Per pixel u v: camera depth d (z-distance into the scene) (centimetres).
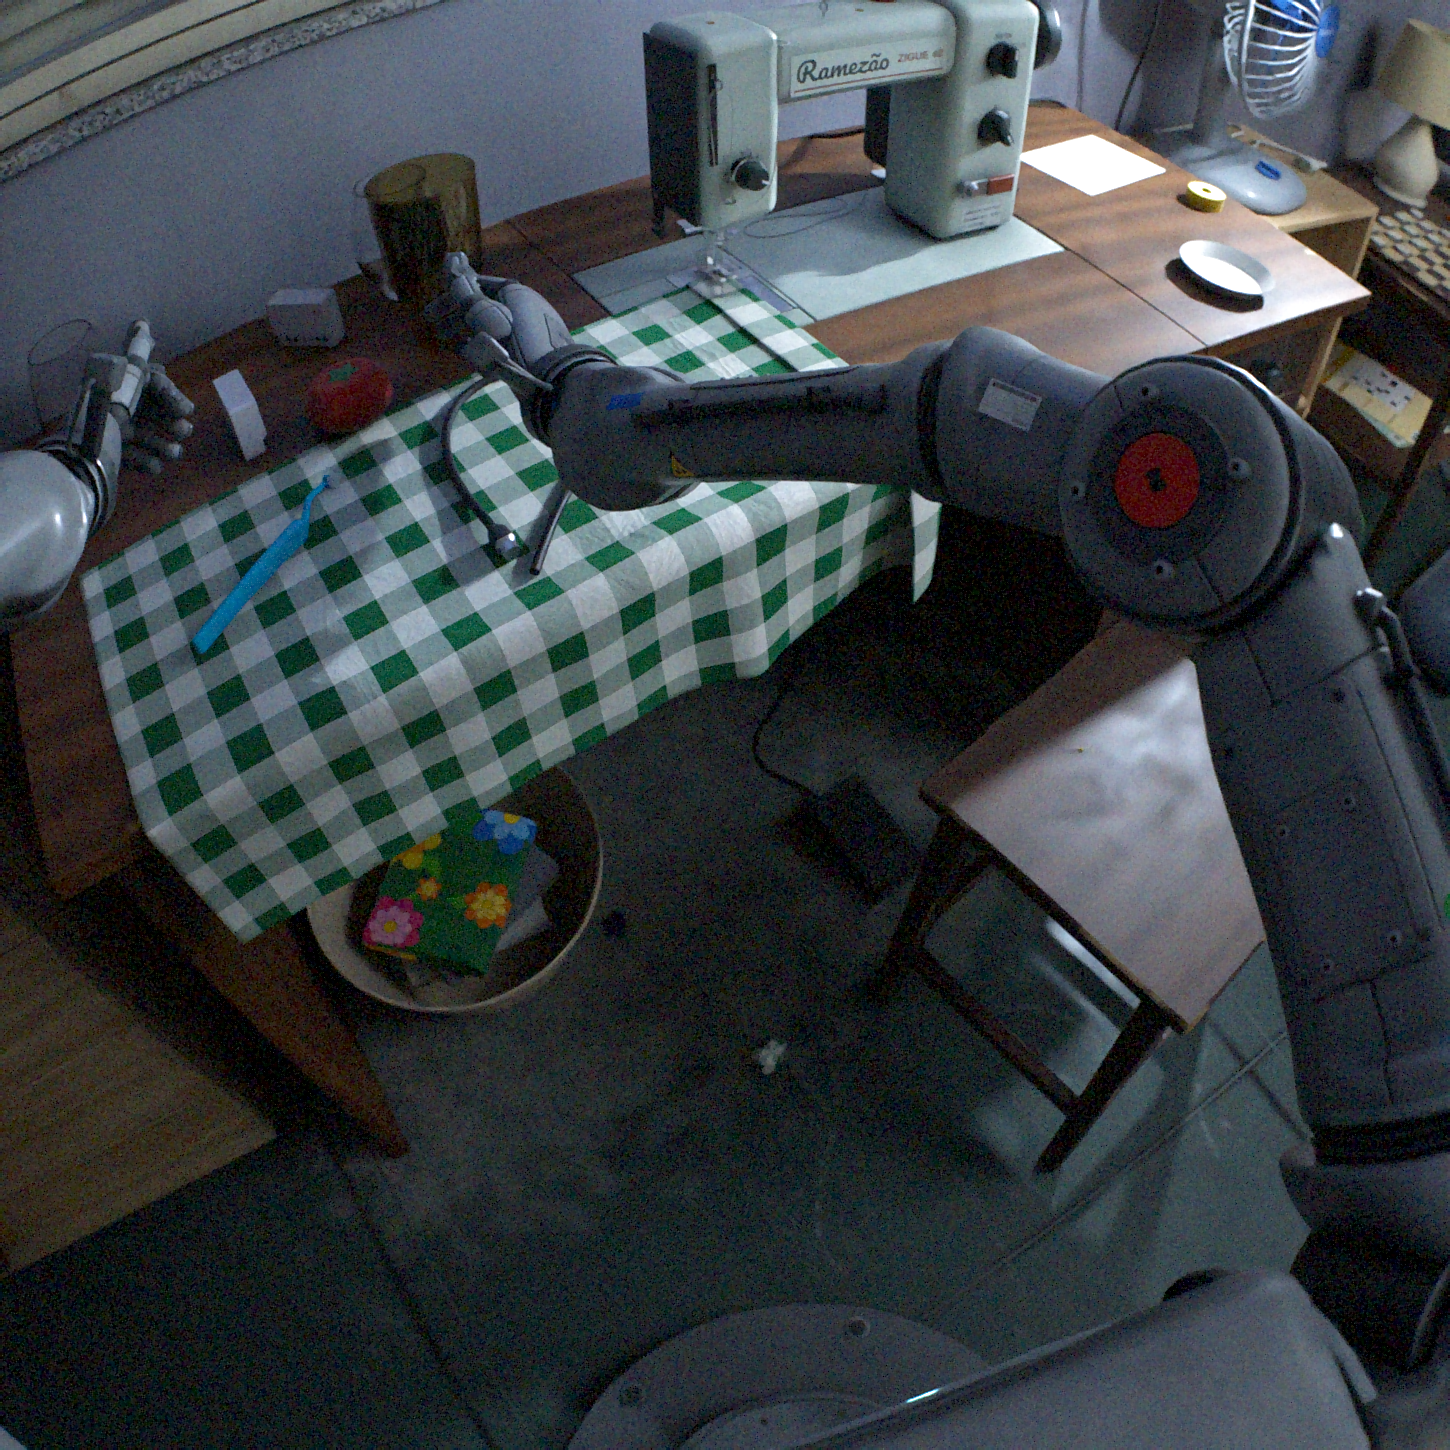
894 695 157.7
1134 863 90.4
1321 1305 28.9
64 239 71.0
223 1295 110.1
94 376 43.5
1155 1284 112.5
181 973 109.6
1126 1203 118.1
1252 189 117.0
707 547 67.7
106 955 85.8
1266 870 31.5
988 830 92.2
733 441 49.1
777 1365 104.8
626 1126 124.2
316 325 79.9
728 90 66.9
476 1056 128.5
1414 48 124.9
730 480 52.0
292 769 60.5
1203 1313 22.6
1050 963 135.2
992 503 40.0
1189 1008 83.1
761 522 68.9
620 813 147.1
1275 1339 21.7
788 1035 130.4
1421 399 171.6
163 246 78.0
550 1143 122.8
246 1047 122.7
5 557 40.4
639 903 139.9
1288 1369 21.3
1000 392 38.4
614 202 94.4
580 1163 121.6
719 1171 121.3
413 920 124.7
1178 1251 114.5
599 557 67.5
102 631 65.3
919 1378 103.8
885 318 82.7
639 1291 113.5
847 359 79.4
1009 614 134.1
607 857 143.5
